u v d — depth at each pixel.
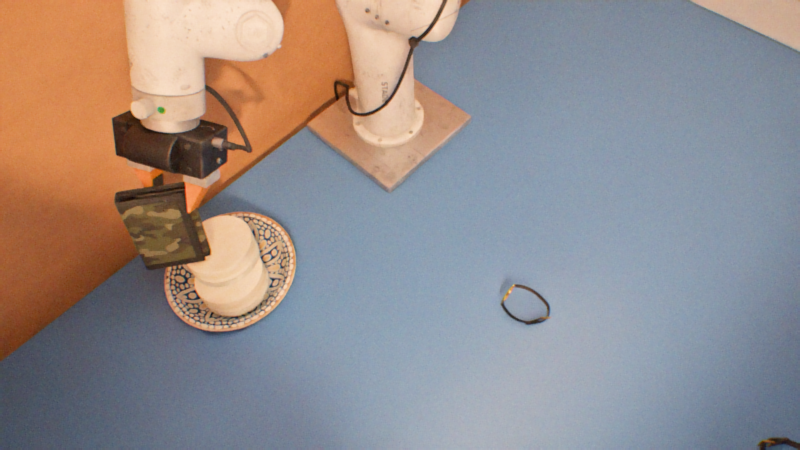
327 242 0.877
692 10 1.095
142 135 0.591
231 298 0.778
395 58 0.801
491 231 0.869
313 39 0.950
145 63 0.548
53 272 0.847
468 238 0.865
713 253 0.827
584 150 0.938
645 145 0.935
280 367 0.779
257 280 0.791
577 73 1.028
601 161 0.924
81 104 0.715
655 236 0.847
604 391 0.736
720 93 0.983
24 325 0.869
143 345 0.808
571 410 0.726
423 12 0.684
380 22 0.727
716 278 0.807
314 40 0.954
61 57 0.660
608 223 0.864
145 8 0.520
